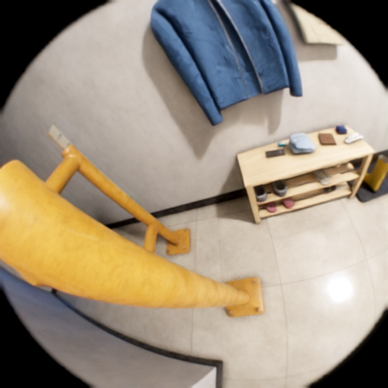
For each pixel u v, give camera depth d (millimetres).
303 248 800
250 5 242
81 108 652
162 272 173
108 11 247
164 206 1422
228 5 266
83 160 576
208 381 407
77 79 511
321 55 383
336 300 525
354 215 719
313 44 352
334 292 558
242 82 532
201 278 278
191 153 935
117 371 328
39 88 461
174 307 204
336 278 596
